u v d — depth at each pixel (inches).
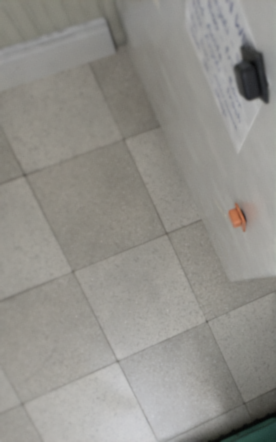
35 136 49.01
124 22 38.73
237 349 55.81
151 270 52.81
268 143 15.58
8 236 49.26
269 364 56.85
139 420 53.95
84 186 50.49
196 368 54.91
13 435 51.06
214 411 55.83
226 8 13.63
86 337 51.87
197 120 26.32
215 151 25.23
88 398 52.48
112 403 53.11
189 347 54.51
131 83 50.65
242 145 19.04
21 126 48.64
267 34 11.71
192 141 31.59
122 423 53.55
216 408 55.86
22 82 48.06
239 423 56.65
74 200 50.39
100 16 43.90
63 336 51.33
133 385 53.46
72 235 50.64
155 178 52.05
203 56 18.61
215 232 42.45
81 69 49.44
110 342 52.49
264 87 12.86
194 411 55.29
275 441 52.33
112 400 53.08
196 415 55.39
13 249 49.47
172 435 54.96
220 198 30.80
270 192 18.08
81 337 51.75
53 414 51.80
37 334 50.72
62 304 51.02
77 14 42.28
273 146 15.21
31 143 48.98
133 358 53.20
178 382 54.58
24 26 40.91
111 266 51.81
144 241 52.37
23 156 48.92
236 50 14.42
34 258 50.00
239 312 55.47
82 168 50.29
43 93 48.83
